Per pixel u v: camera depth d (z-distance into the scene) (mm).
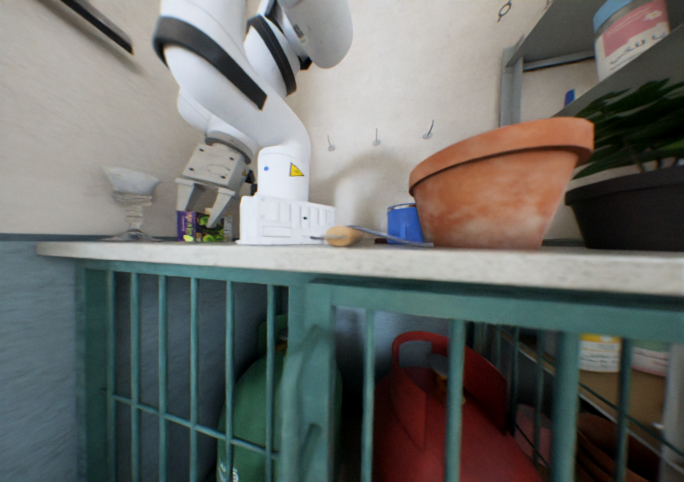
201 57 129
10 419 182
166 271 168
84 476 209
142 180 234
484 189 122
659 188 125
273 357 152
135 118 270
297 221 183
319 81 606
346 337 596
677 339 68
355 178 579
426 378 351
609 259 73
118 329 258
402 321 548
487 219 125
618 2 258
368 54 562
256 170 546
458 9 496
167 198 314
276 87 261
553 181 112
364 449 106
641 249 136
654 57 224
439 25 509
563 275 77
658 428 223
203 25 120
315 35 201
